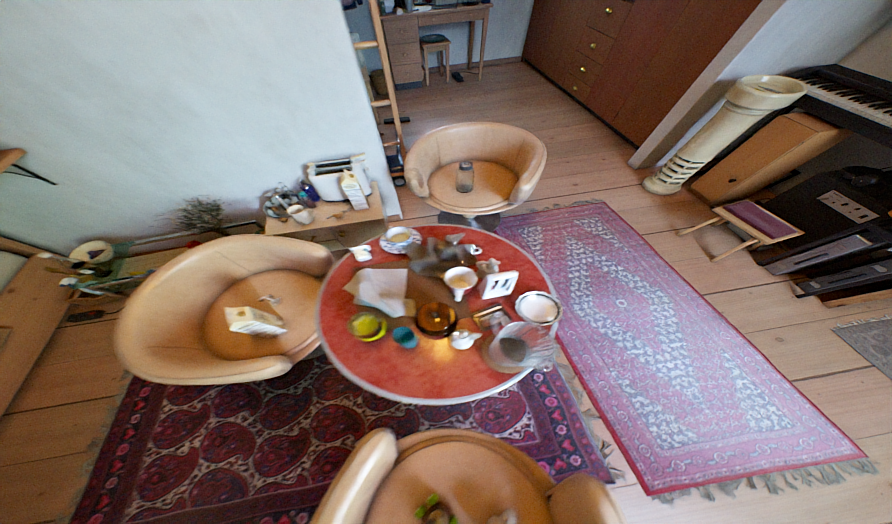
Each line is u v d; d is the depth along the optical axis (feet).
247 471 3.638
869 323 4.305
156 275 3.075
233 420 4.006
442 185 4.882
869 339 4.165
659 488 3.304
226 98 3.282
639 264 5.185
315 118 3.699
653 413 3.760
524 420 3.799
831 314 4.440
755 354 4.120
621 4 6.487
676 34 5.535
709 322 4.449
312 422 3.934
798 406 3.712
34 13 2.386
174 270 3.158
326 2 2.632
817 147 4.536
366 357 2.367
